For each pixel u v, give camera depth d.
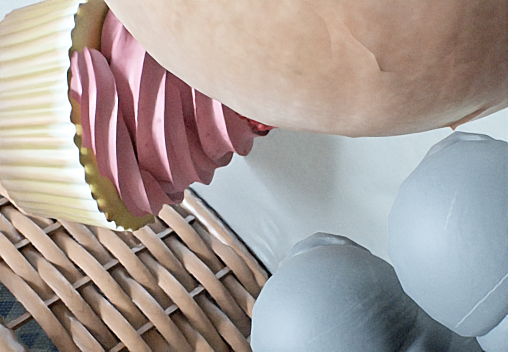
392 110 0.130
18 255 0.372
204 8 0.123
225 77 0.131
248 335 0.381
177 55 0.134
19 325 0.357
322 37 0.121
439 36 0.120
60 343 0.356
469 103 0.132
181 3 0.124
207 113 0.267
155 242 0.382
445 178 0.076
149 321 0.378
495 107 0.139
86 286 0.371
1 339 0.345
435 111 0.132
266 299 0.089
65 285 0.365
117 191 0.270
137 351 0.360
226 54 0.127
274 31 0.121
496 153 0.076
